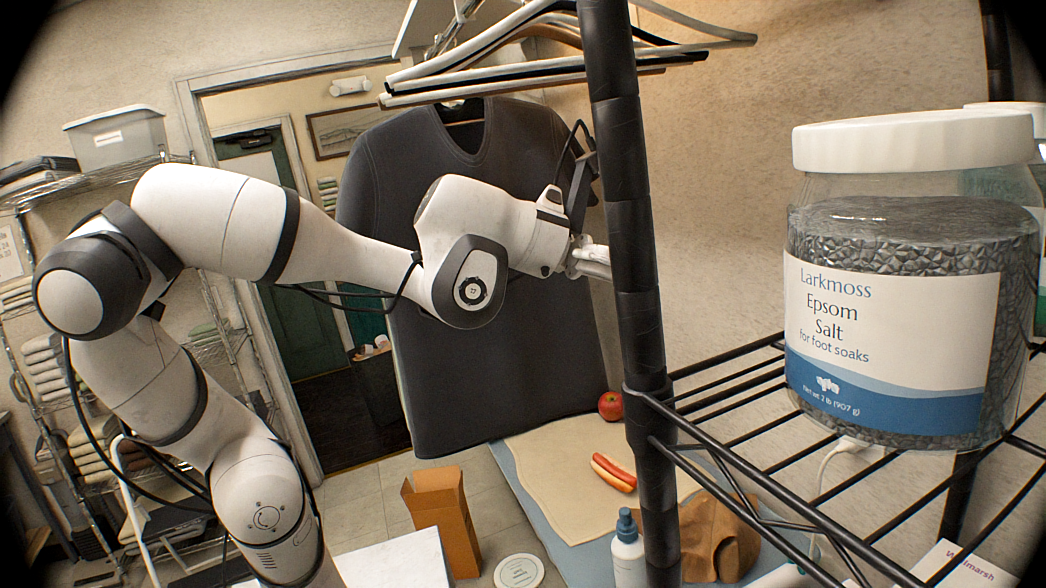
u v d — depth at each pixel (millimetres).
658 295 272
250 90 3514
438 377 1078
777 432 835
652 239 262
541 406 1197
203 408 562
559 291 1136
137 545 1996
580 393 1210
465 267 547
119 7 1824
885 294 174
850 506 710
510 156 1028
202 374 581
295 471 622
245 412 660
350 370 4237
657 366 280
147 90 1957
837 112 575
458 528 1798
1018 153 148
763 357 824
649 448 292
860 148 170
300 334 4142
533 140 1039
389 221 972
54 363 1704
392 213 971
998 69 357
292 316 4086
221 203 462
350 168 932
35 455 1993
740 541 695
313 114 3696
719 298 894
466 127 1037
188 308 2228
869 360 186
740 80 707
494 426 1165
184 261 480
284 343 4107
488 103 985
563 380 1199
